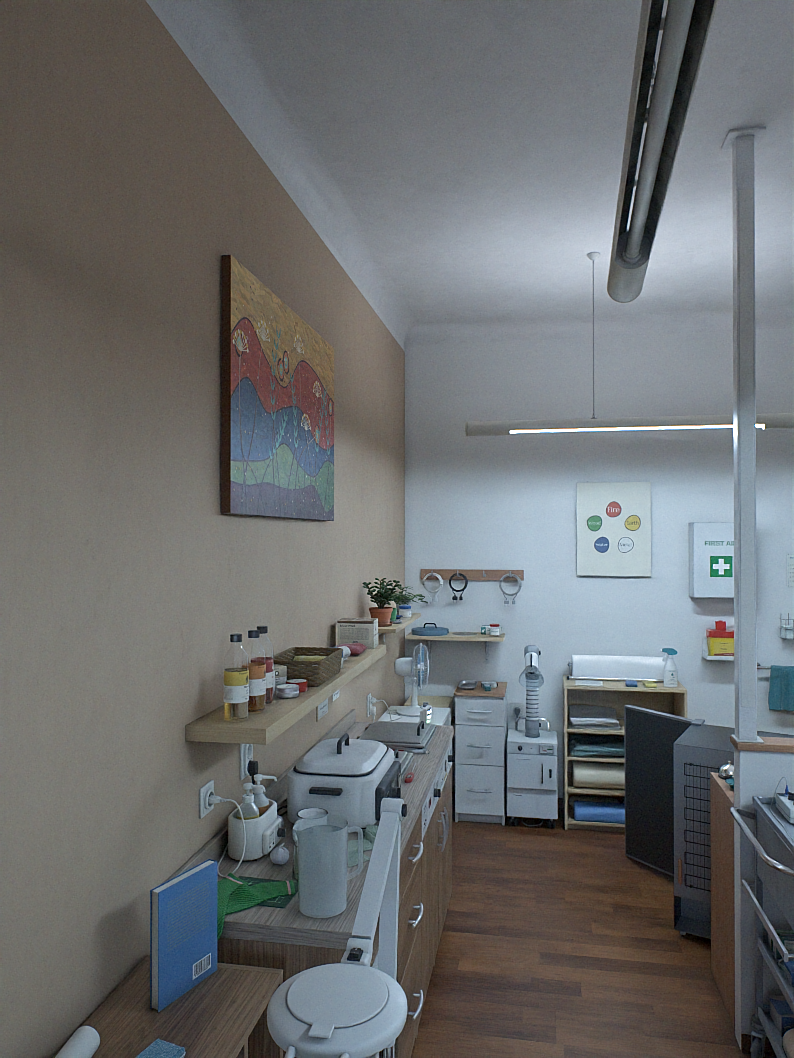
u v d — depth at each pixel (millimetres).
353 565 3703
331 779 2300
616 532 4830
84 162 1522
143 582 1745
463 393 5039
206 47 2059
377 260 3827
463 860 4100
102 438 1583
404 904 2324
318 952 1725
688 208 3224
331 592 3313
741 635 2602
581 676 4730
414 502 5091
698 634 4763
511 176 2937
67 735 1464
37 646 1377
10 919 1305
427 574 5019
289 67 2253
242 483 2239
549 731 4782
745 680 2598
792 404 4677
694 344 4782
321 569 3162
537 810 4527
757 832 2519
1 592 1285
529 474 4958
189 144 1978
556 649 4917
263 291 2412
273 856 2057
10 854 1306
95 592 1557
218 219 2156
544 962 3119
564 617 4910
